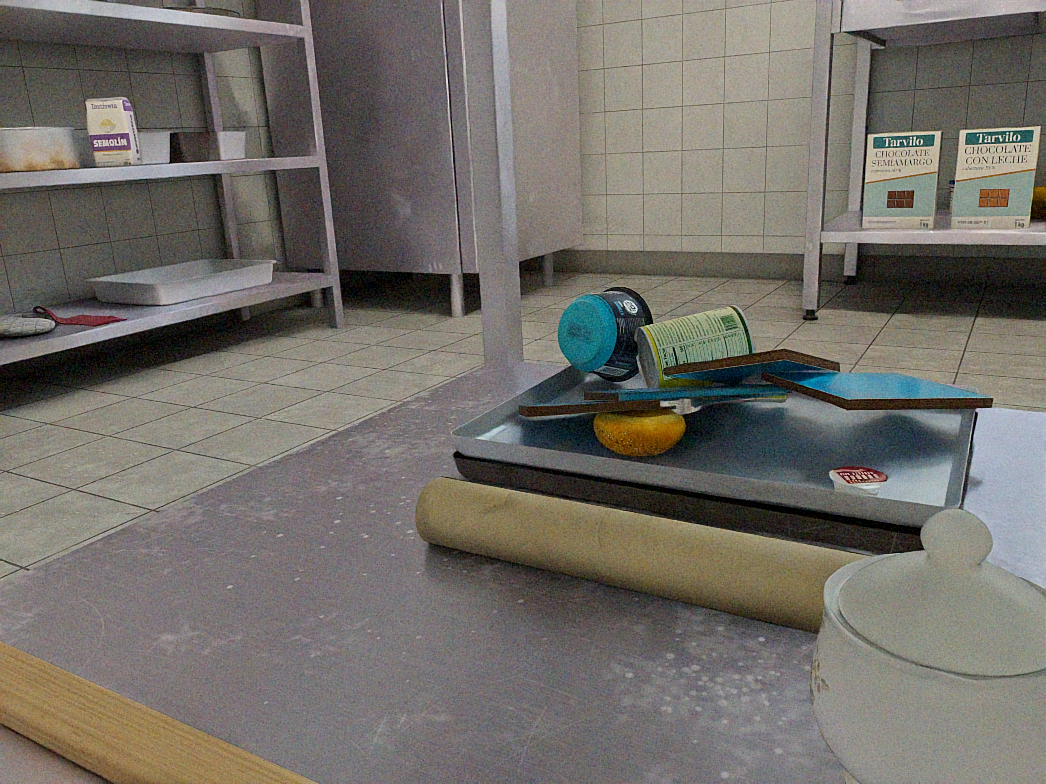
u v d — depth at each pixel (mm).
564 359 2042
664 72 2990
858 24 2061
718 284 2940
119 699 434
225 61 2628
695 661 476
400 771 404
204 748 394
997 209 2085
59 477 1441
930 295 2562
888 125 2679
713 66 2900
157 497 1332
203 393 1913
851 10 2061
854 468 633
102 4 1807
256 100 2747
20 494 1375
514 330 1123
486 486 612
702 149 2996
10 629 547
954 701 309
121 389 1985
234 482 776
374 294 3114
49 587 599
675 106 3003
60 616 560
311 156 2374
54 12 1738
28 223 2162
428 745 420
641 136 3095
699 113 2967
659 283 3023
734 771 393
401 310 2776
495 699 453
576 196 2973
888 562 359
